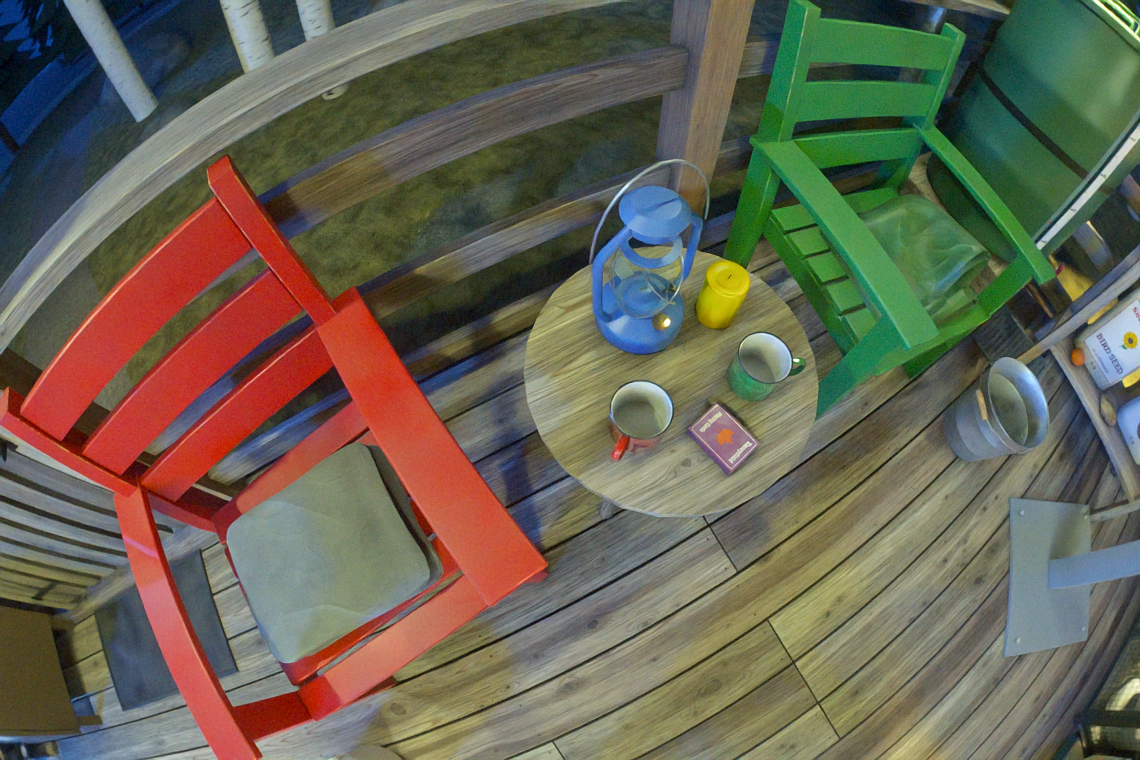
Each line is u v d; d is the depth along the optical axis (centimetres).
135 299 40.1
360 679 63.3
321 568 64.2
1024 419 109.6
